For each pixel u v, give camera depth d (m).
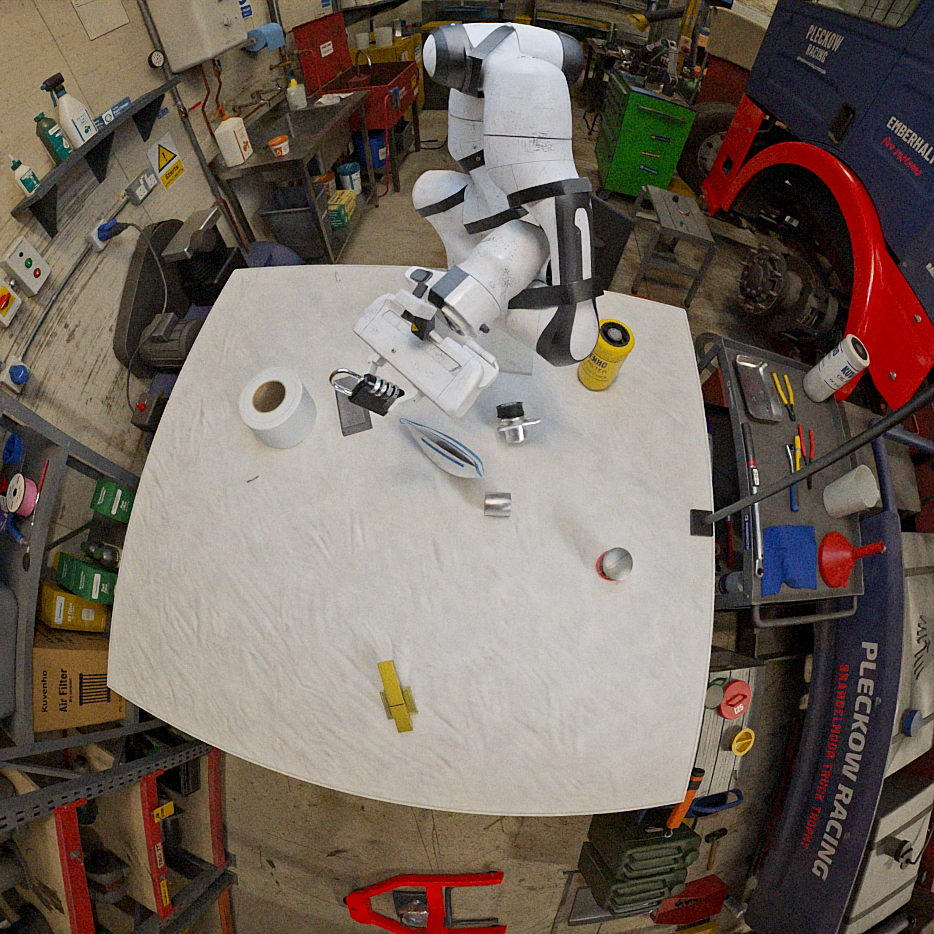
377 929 0.904
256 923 0.822
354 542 0.785
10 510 0.524
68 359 0.878
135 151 0.835
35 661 0.507
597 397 0.912
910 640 0.692
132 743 1.074
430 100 3.098
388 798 0.592
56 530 0.878
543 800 0.594
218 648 0.689
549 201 0.395
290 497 0.816
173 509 0.796
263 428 0.757
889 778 0.580
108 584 0.875
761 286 1.487
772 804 1.031
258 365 0.937
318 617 0.728
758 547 0.775
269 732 0.631
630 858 0.806
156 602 0.713
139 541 0.762
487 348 0.939
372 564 0.770
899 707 0.604
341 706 0.664
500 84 0.316
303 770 0.604
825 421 0.934
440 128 2.999
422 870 1.088
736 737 0.875
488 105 0.346
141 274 1.050
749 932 0.692
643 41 3.526
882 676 0.614
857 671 0.732
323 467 0.841
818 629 0.997
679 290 2.217
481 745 0.643
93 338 0.982
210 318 1.003
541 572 0.770
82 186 0.675
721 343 0.977
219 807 1.062
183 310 1.358
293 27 1.188
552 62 0.330
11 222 0.457
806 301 1.348
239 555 0.766
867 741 0.555
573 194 0.386
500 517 0.809
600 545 0.789
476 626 0.731
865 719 0.607
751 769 1.208
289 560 0.767
